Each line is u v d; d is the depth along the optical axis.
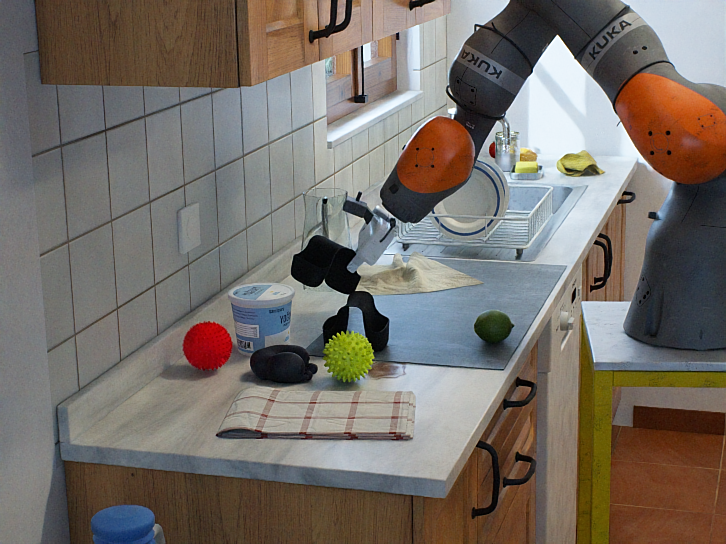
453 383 2.448
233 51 2.010
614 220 4.218
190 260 2.681
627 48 2.504
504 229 3.539
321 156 3.402
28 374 2.123
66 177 2.203
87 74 2.084
